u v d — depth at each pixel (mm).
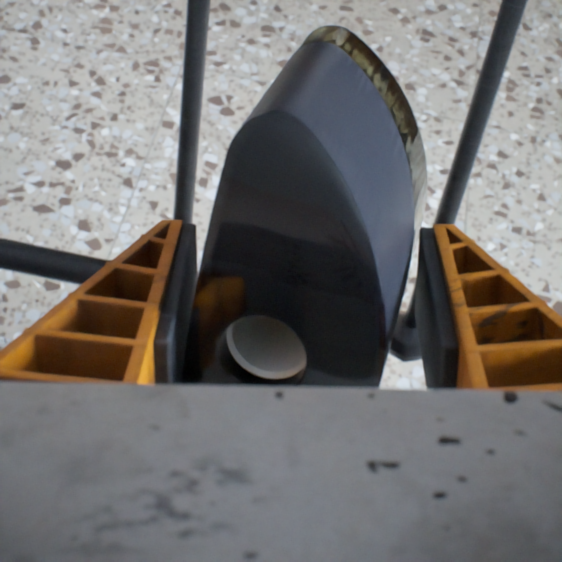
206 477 75
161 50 1511
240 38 1551
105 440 79
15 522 71
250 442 78
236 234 131
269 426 80
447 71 1556
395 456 77
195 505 72
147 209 1299
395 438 79
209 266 132
